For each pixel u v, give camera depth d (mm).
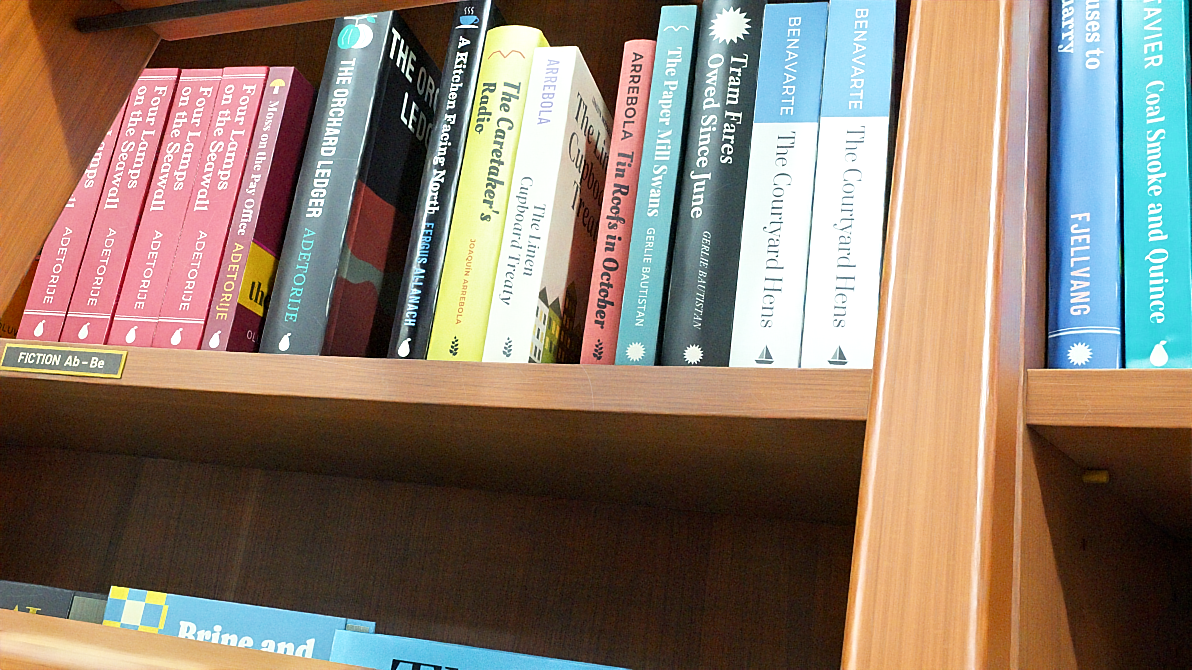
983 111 207
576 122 632
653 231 565
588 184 661
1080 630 484
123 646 212
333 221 648
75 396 697
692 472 662
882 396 182
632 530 831
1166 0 489
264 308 677
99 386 650
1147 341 449
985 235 192
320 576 885
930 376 181
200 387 618
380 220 689
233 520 922
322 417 650
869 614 163
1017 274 248
